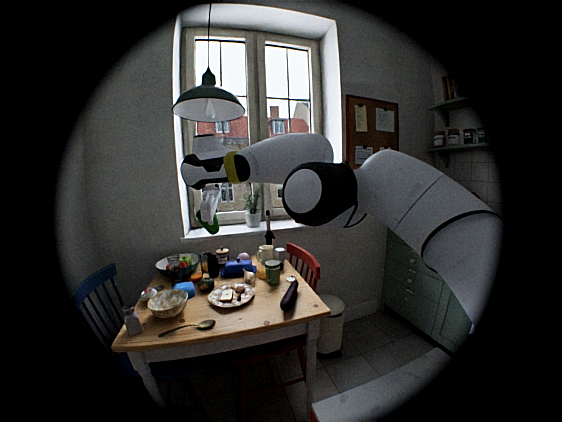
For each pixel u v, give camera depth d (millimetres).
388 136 1491
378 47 1365
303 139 372
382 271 1707
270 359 1318
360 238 1578
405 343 1350
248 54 1352
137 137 1046
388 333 1478
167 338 586
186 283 863
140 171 1080
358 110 1383
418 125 1580
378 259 1670
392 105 1460
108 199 1051
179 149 1218
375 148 1473
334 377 1146
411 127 1560
